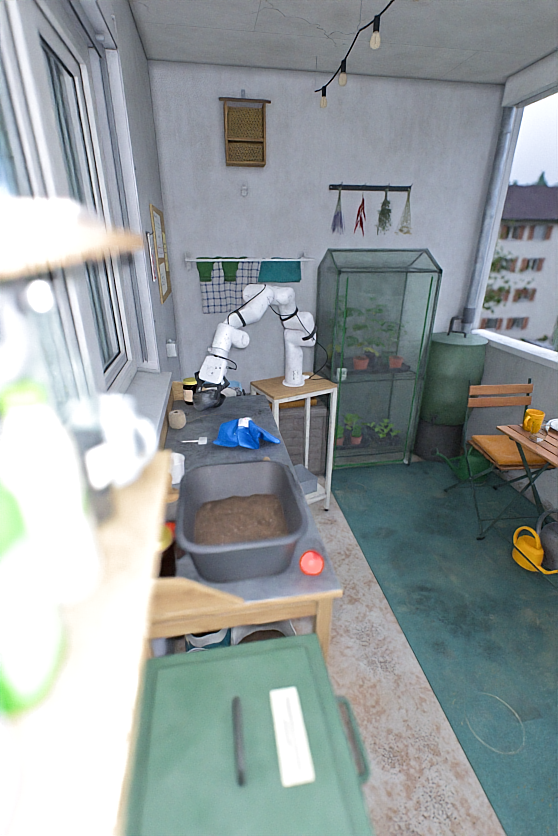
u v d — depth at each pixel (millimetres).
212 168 2429
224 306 2579
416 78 2406
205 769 669
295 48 2038
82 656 330
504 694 1502
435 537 2306
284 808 623
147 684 808
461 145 2609
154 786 648
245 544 836
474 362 2739
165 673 819
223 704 764
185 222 2525
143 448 1169
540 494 2553
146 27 1843
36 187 898
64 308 1018
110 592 390
